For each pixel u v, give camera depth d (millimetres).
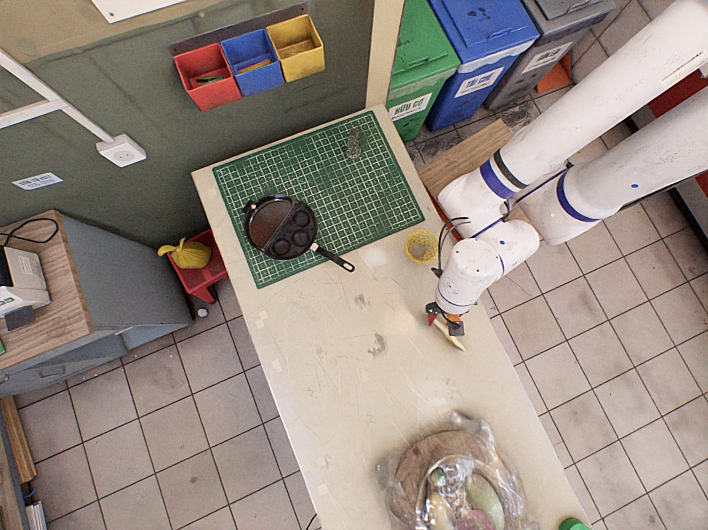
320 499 864
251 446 1627
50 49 631
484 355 951
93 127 818
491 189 648
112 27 640
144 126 894
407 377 931
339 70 999
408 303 970
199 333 1717
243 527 1560
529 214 913
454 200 708
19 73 636
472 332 962
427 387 928
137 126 884
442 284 701
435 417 914
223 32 736
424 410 916
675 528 1639
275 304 953
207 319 1731
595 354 1783
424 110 1667
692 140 515
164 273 1593
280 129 1150
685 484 1679
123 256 1319
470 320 969
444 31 1407
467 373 940
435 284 984
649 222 1941
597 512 1638
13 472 1470
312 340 939
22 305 914
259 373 1692
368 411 910
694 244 1927
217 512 1567
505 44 1387
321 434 894
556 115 537
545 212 857
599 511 1639
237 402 1662
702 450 1714
